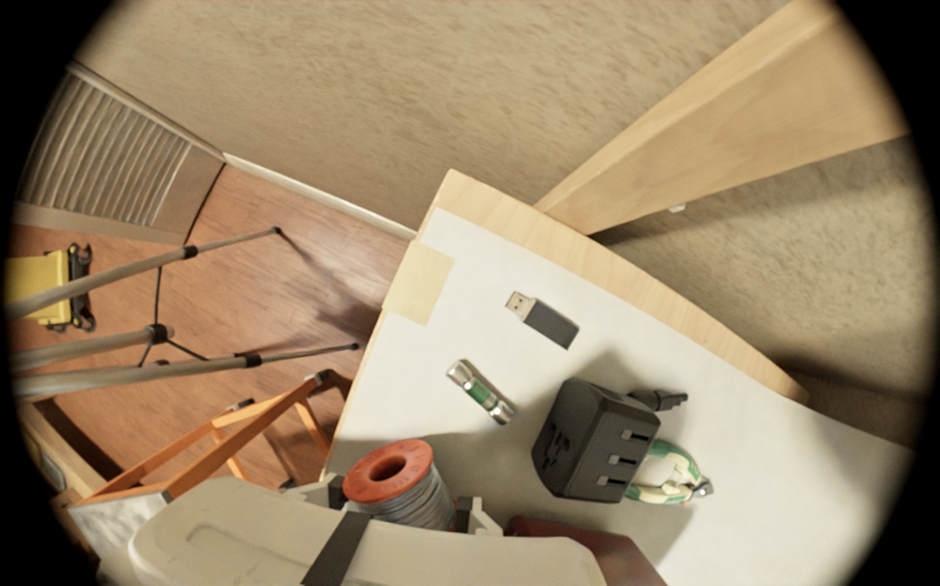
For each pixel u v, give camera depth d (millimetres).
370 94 171
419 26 99
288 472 864
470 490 192
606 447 144
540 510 200
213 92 232
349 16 100
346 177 446
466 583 80
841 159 55
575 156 157
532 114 137
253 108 256
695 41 58
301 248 838
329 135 277
